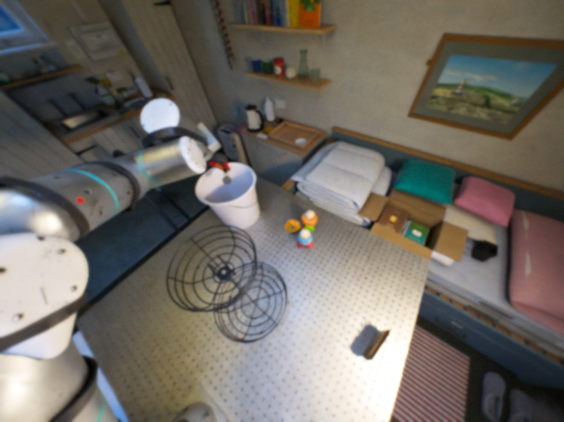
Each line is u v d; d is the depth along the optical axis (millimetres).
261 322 734
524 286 954
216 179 963
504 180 1249
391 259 865
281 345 686
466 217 1195
